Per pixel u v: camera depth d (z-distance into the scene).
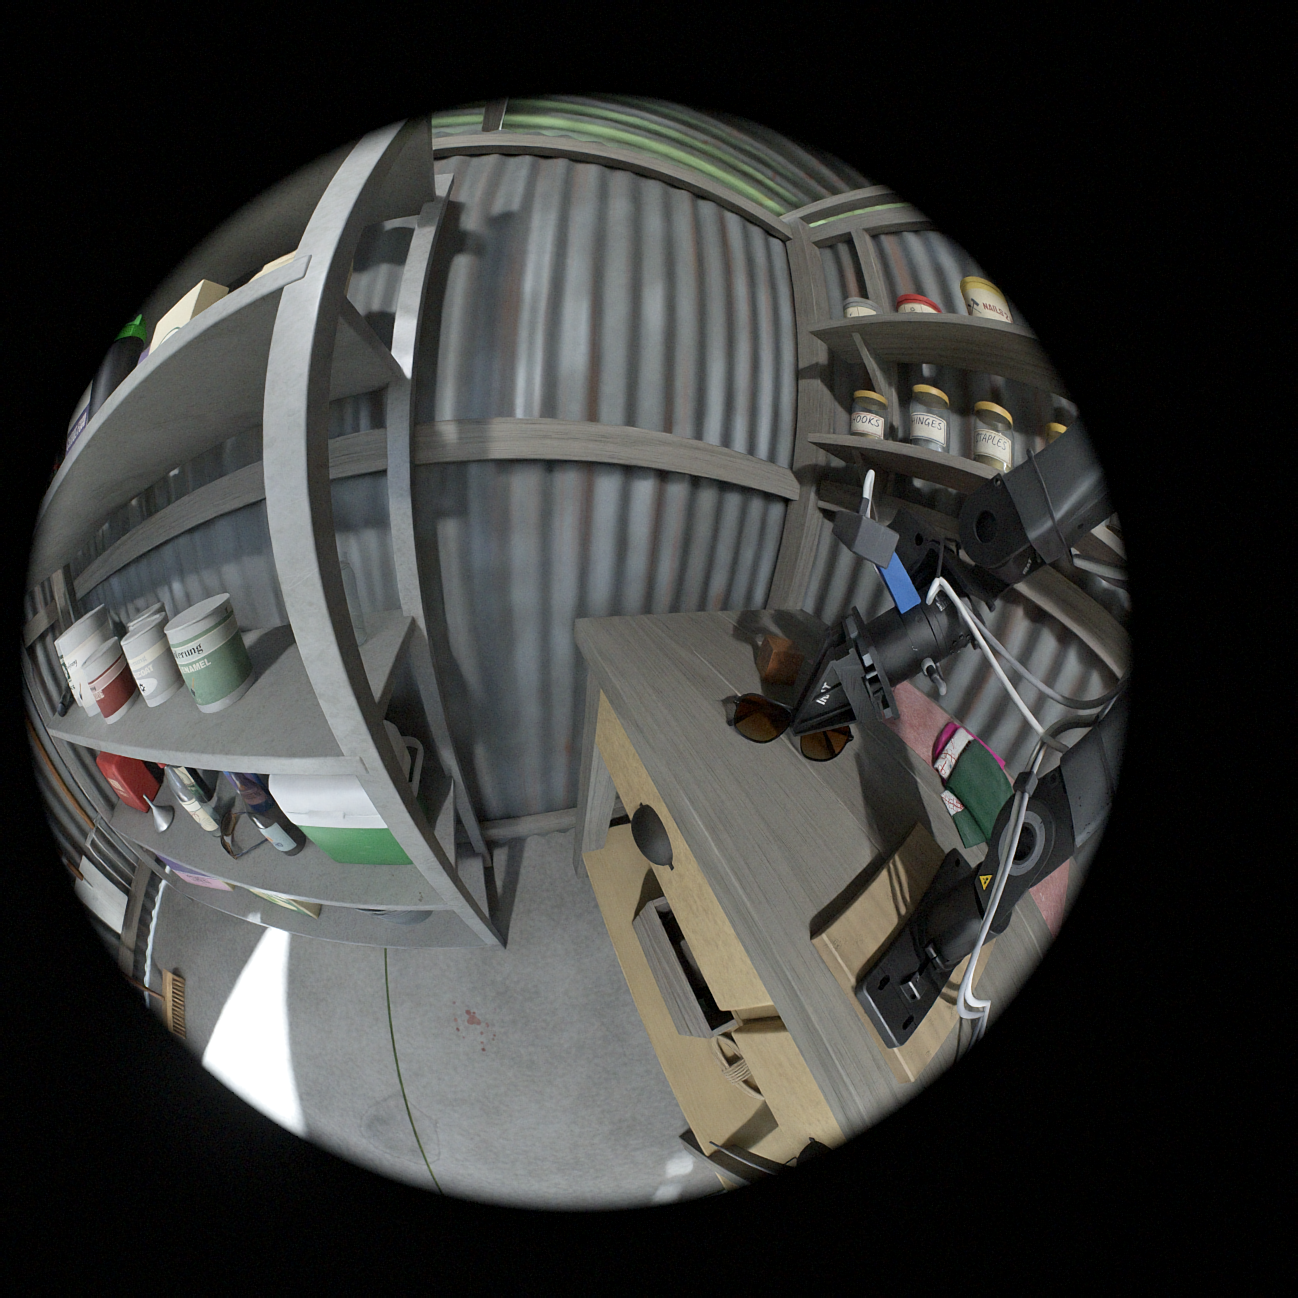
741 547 0.705
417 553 0.462
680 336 0.425
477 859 0.864
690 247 0.284
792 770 0.266
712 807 0.237
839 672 0.205
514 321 0.360
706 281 0.349
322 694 0.200
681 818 0.253
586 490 0.551
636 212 0.223
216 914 0.385
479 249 0.249
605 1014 0.519
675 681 0.400
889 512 0.415
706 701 0.365
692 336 0.419
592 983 0.610
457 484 0.487
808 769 0.264
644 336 0.419
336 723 0.215
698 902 0.251
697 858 0.226
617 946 0.580
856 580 0.563
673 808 0.267
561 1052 0.405
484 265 0.277
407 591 0.473
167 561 0.299
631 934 0.608
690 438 0.535
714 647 0.486
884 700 0.186
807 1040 0.062
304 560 0.154
